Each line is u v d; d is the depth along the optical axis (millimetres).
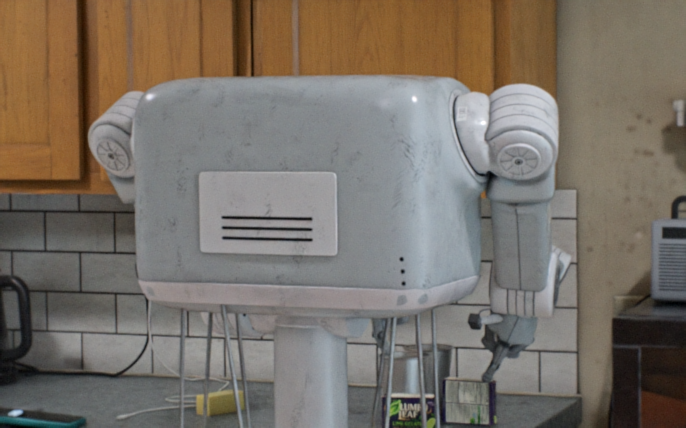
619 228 3323
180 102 2426
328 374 2468
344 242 2342
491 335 3017
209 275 2421
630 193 3312
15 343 3780
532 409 3236
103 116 2598
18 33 3377
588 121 3332
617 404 2912
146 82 3289
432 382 3178
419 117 2313
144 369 3676
